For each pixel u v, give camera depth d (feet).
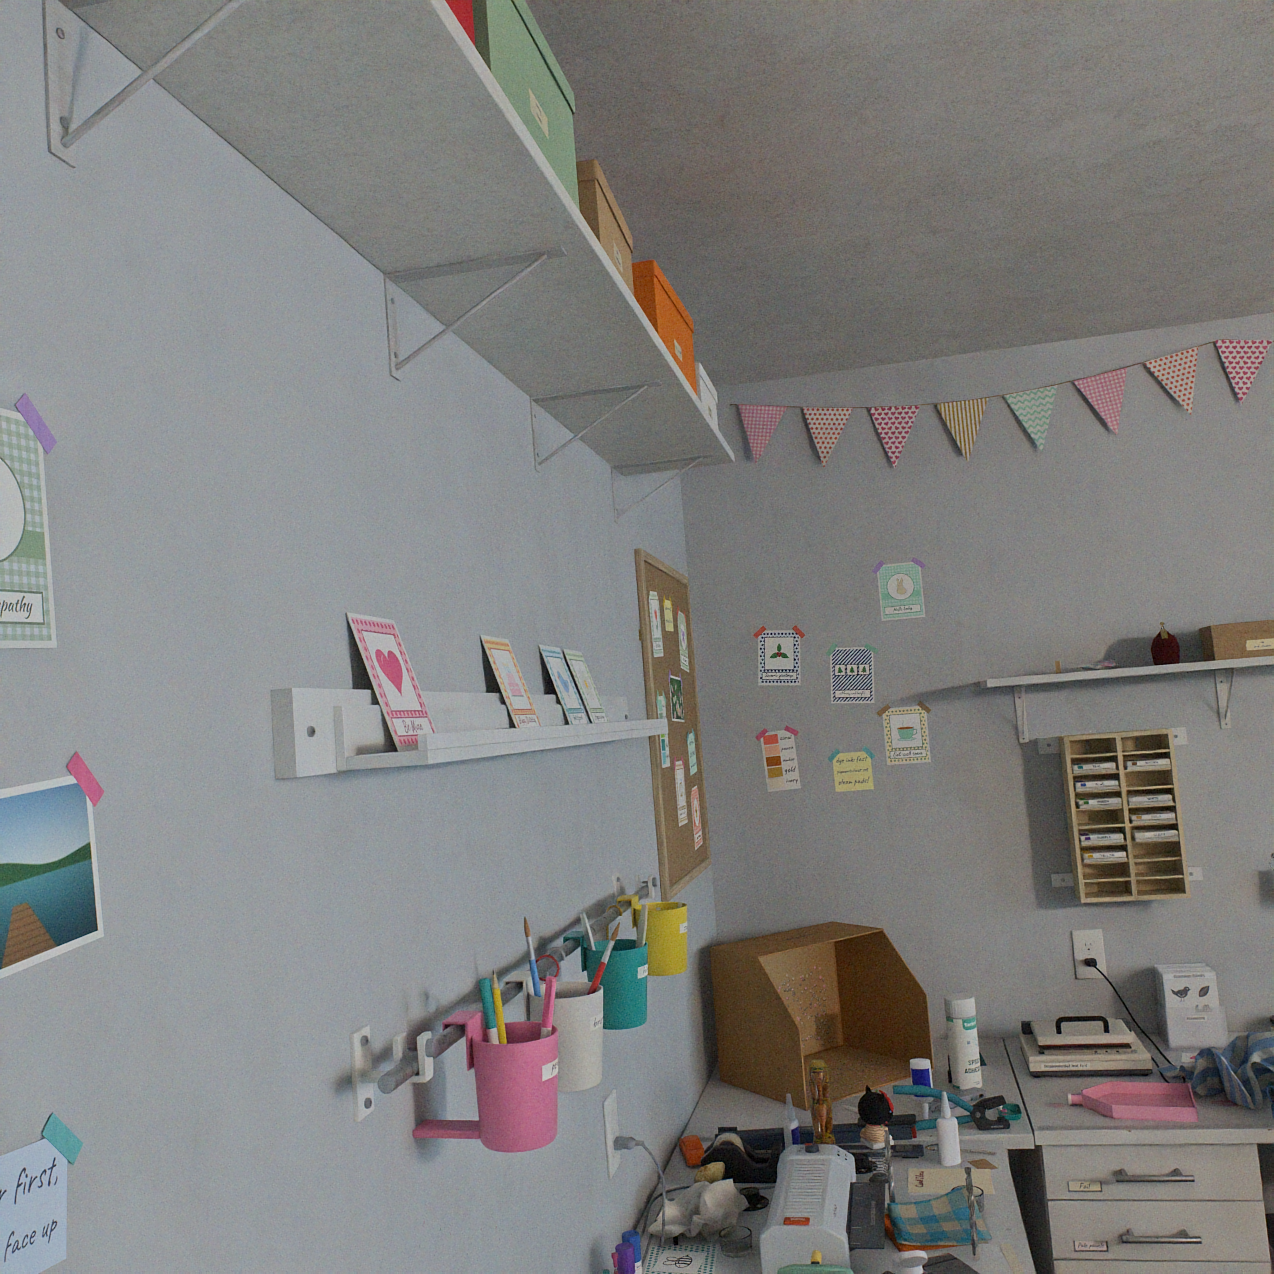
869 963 9.303
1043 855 9.490
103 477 2.570
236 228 3.225
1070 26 5.110
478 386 5.129
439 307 4.570
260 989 2.996
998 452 9.746
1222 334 9.447
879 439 9.950
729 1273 5.819
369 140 3.267
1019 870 9.521
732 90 5.415
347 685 3.631
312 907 3.294
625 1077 6.526
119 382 2.655
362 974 3.553
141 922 2.558
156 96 2.904
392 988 3.746
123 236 2.720
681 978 8.319
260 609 3.166
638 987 5.068
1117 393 9.543
